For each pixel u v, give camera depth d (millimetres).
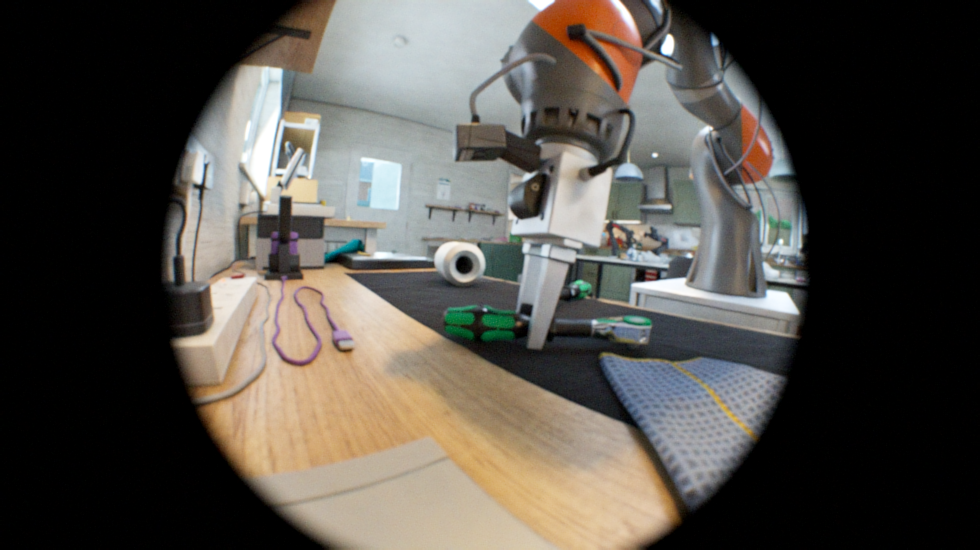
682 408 121
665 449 89
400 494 67
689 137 2735
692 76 372
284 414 109
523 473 96
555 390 170
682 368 171
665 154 3525
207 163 289
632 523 62
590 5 168
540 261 270
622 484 83
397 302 394
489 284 628
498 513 63
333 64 1846
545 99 206
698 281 529
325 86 2206
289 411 113
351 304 360
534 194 219
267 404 112
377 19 1366
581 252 4111
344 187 2909
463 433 124
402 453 88
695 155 546
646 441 110
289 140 2056
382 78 2221
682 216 3704
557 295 230
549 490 85
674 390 141
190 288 111
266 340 194
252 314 252
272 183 1348
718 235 494
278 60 445
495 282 661
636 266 2128
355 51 1717
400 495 67
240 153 678
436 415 138
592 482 88
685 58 353
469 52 1863
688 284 568
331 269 710
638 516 64
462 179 3981
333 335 221
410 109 2984
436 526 56
